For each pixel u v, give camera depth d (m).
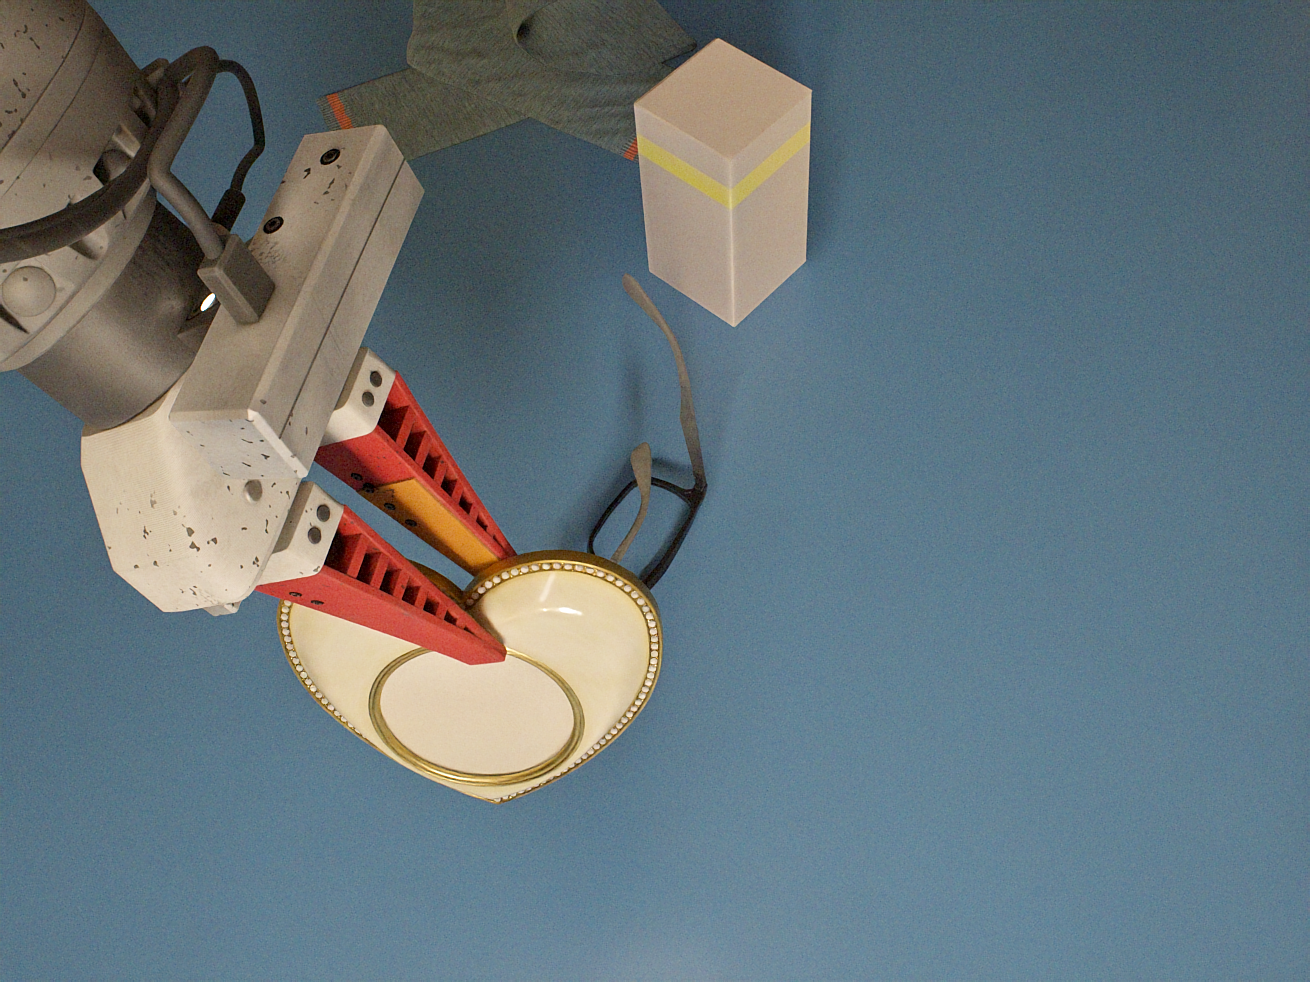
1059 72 0.880
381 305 0.805
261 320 0.332
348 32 0.927
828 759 0.657
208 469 0.366
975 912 0.617
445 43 0.904
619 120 0.869
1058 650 0.679
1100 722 0.659
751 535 0.719
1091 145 0.847
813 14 0.915
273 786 0.660
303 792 0.658
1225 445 0.734
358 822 0.650
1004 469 0.732
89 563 0.727
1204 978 0.595
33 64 0.303
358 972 0.614
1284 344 0.766
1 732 0.679
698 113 0.698
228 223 0.405
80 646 0.702
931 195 0.830
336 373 0.343
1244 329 0.772
